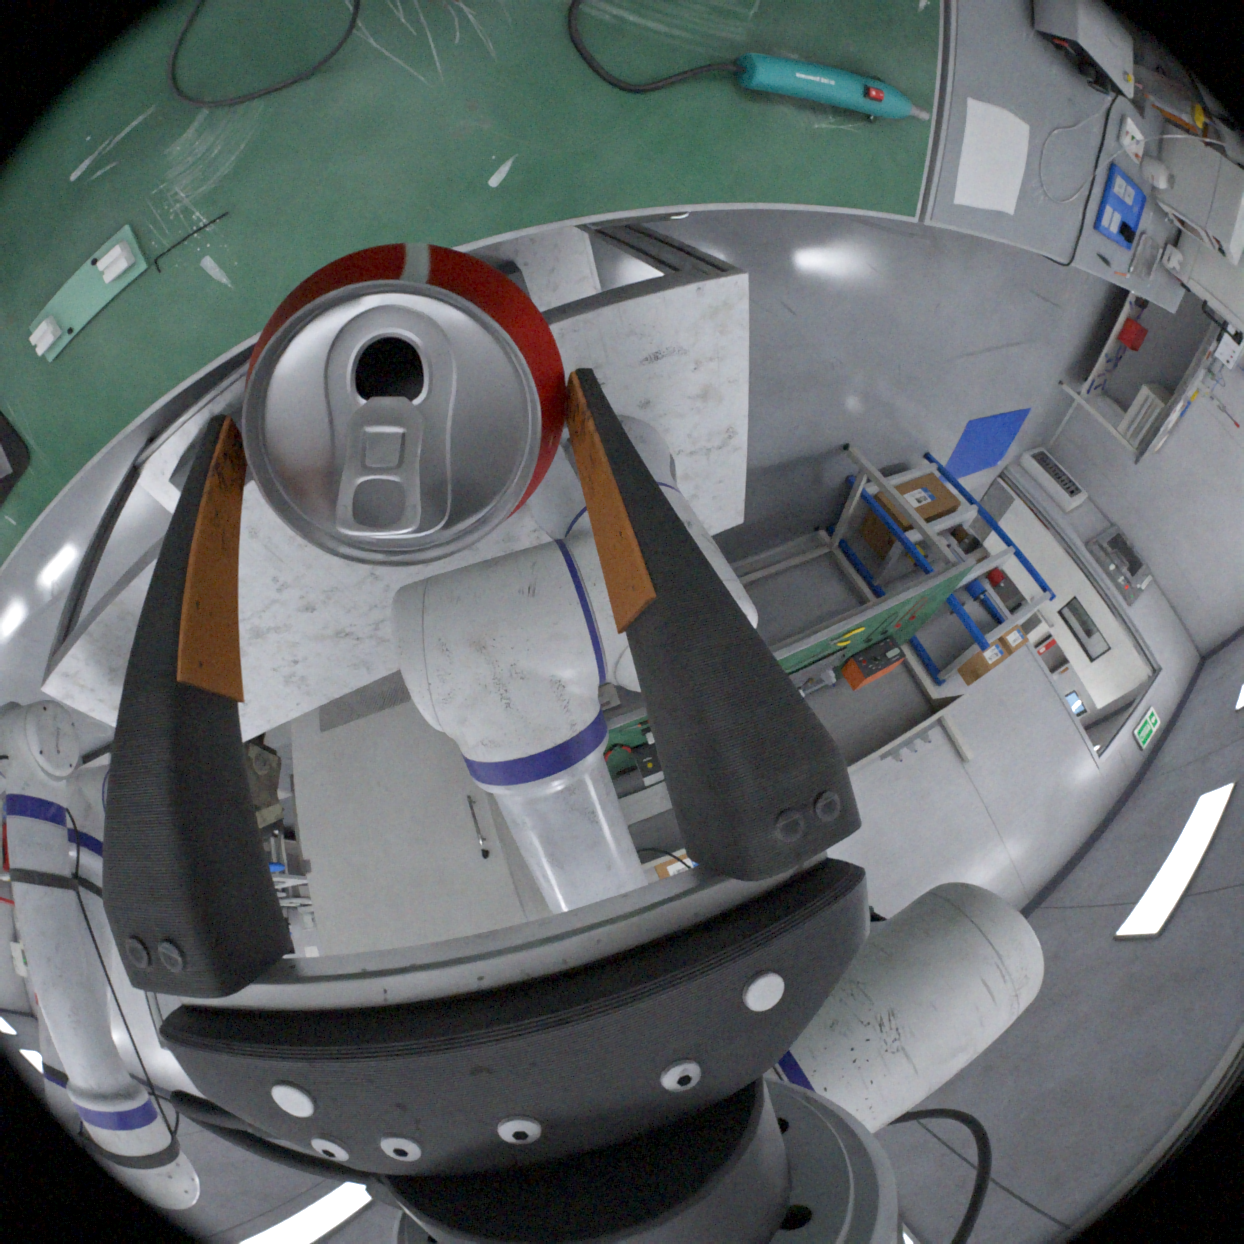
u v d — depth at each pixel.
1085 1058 0.349
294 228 0.208
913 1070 0.096
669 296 0.403
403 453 0.070
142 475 0.694
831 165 0.295
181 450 0.724
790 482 2.066
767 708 0.059
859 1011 0.125
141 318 0.178
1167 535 1.957
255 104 0.102
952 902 0.161
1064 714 1.820
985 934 0.133
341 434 0.063
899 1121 0.093
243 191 0.158
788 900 0.053
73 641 0.350
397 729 1.472
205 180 0.129
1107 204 0.299
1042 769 1.694
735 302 0.430
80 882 0.233
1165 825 0.949
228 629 0.055
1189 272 0.352
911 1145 0.458
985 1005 0.107
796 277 1.163
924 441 2.179
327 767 1.398
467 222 0.271
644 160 0.268
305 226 0.211
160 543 0.379
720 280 0.402
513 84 0.180
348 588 0.556
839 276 1.190
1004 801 1.655
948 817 1.671
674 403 0.526
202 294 0.203
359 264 0.051
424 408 0.066
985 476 2.868
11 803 0.133
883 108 0.210
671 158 0.271
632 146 0.254
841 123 0.251
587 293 0.911
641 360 0.459
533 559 0.407
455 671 0.364
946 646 2.125
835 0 0.117
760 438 1.748
